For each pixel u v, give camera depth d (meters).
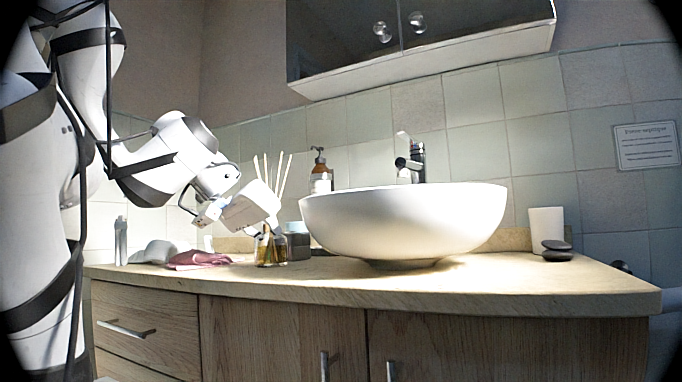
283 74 1.131
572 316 0.315
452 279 0.443
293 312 0.491
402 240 0.456
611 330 0.311
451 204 0.440
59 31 0.385
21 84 0.193
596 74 0.702
